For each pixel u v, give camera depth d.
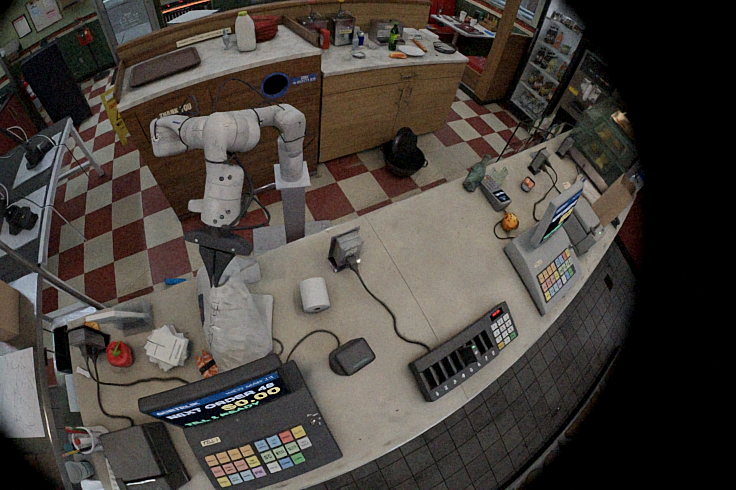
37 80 2.153
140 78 1.310
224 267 0.574
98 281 1.822
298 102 1.640
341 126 1.963
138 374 0.689
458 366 0.645
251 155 1.852
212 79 1.306
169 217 2.108
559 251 0.768
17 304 0.682
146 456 0.455
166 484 0.423
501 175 0.969
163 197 2.218
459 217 0.940
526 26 2.303
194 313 0.796
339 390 0.667
